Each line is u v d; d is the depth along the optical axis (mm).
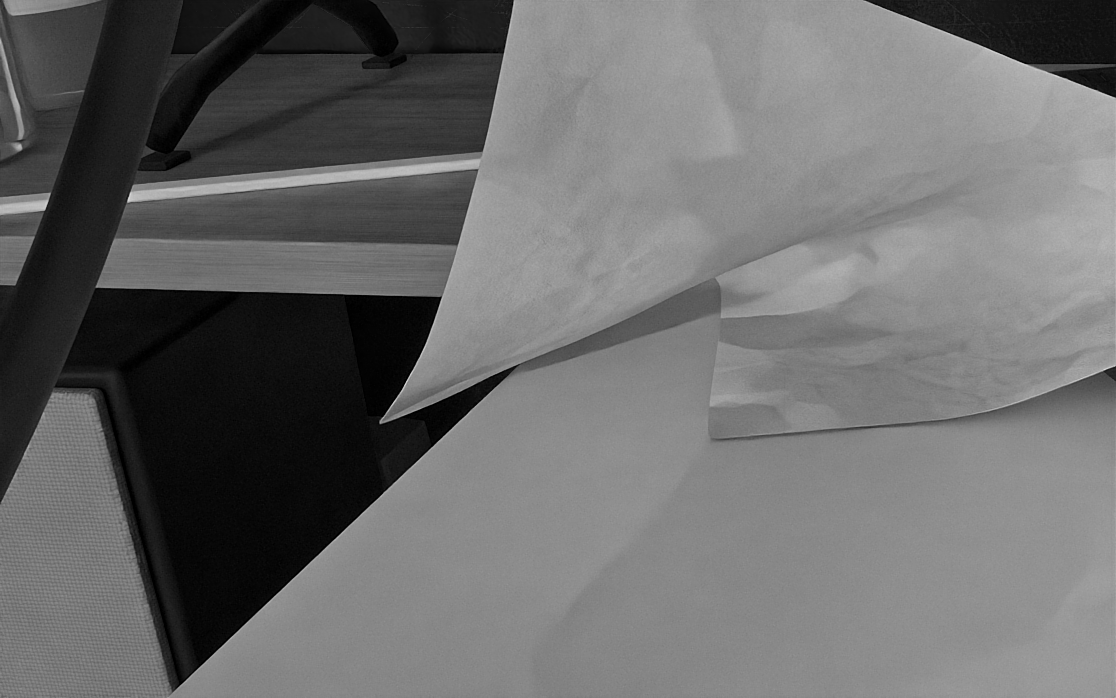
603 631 303
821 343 422
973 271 430
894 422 378
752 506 345
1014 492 346
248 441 647
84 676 611
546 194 351
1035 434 371
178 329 606
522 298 368
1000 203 417
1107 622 299
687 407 392
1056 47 732
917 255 438
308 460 690
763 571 321
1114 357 380
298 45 793
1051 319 407
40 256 152
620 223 365
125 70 156
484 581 321
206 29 798
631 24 341
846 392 392
